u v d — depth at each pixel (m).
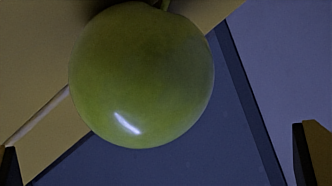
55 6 0.225
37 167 0.315
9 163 0.171
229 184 1.897
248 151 1.864
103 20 0.219
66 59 0.251
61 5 0.225
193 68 0.216
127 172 2.148
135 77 0.210
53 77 0.259
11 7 0.219
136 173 2.123
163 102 0.213
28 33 0.233
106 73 0.212
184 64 0.214
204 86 0.220
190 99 0.216
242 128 1.881
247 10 1.792
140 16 0.216
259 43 1.762
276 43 1.729
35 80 0.257
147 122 0.214
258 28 1.767
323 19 1.648
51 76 0.258
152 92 0.211
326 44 1.639
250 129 1.756
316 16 1.661
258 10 1.770
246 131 1.872
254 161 1.849
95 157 2.244
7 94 0.259
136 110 0.212
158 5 0.241
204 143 1.962
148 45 0.212
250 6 1.787
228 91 1.920
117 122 0.215
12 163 0.173
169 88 0.212
